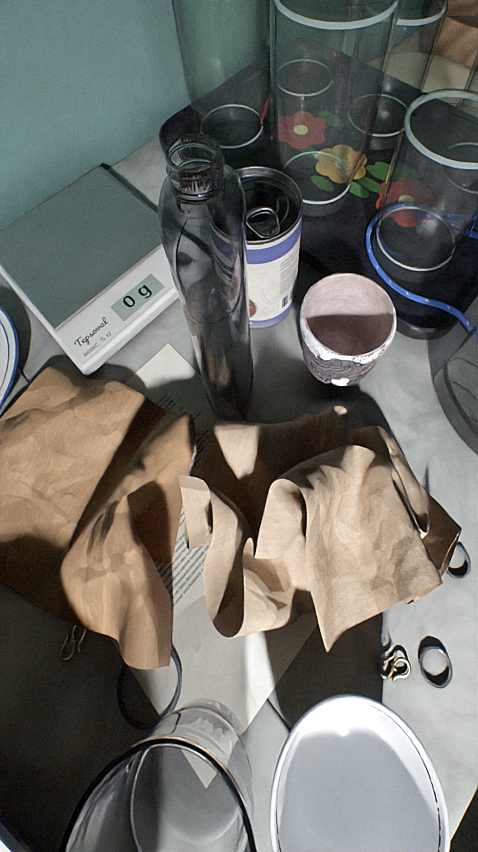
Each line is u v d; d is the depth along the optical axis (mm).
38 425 283
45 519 277
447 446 297
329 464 217
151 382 327
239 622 205
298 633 246
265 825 208
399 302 354
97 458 293
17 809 213
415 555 192
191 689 235
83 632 247
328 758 211
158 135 477
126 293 348
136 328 338
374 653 241
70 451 286
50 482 283
